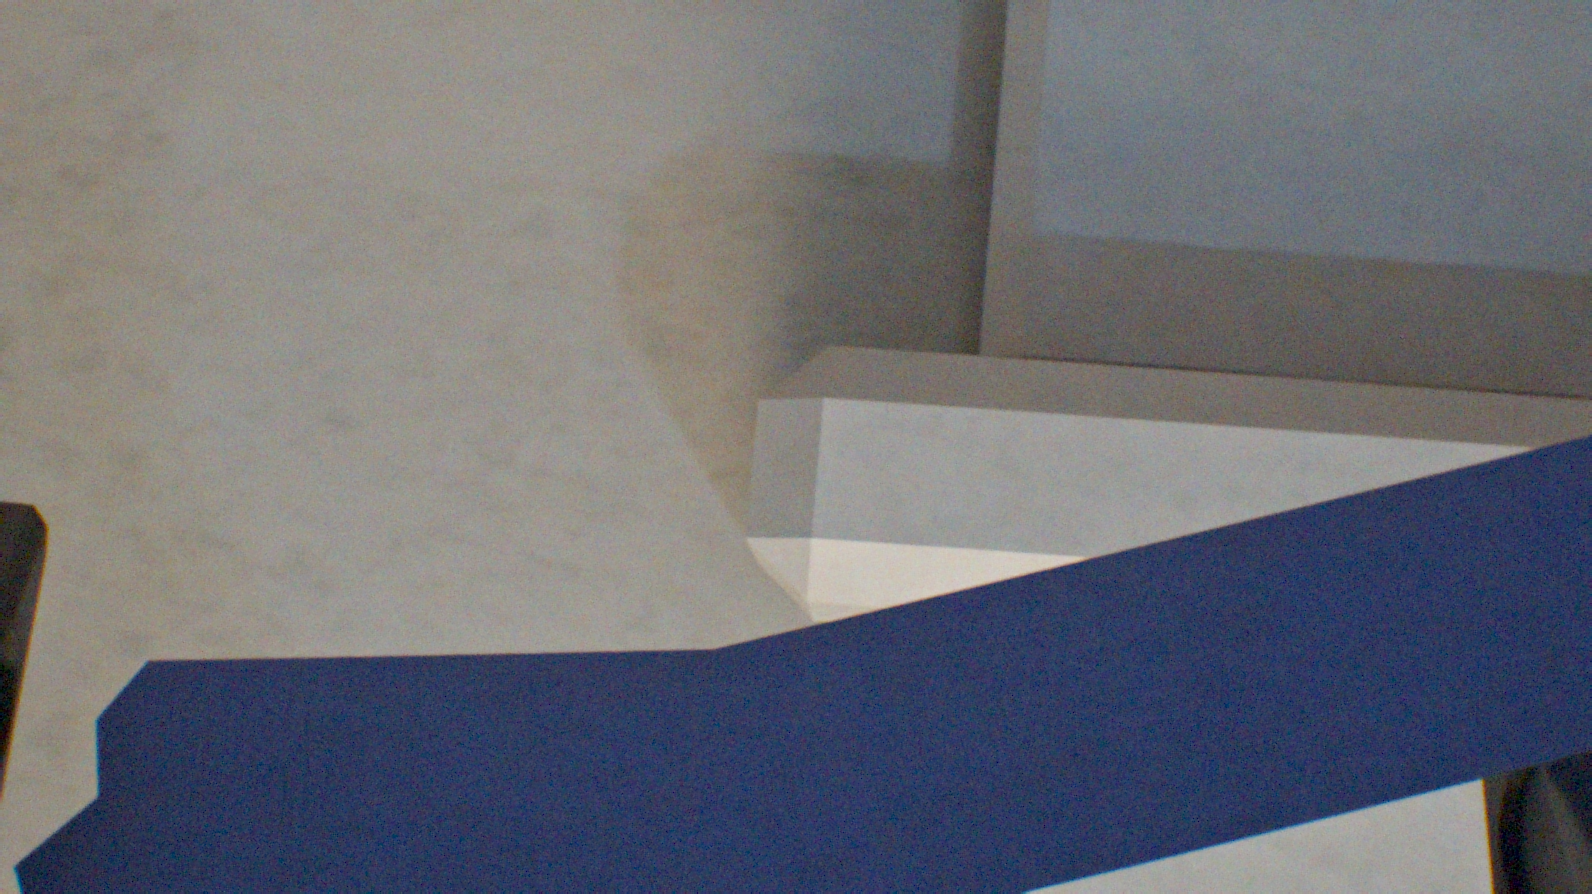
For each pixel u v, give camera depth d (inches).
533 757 7.14
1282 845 14.79
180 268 15.68
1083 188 15.00
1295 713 6.76
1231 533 7.64
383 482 15.57
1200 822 6.46
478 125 15.72
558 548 15.53
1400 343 14.91
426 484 15.56
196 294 15.67
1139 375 13.77
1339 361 14.91
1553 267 14.93
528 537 15.53
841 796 6.88
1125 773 6.70
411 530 15.55
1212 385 13.74
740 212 15.65
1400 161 14.99
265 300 15.66
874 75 15.70
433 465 15.57
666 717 7.33
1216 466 13.53
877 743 7.06
